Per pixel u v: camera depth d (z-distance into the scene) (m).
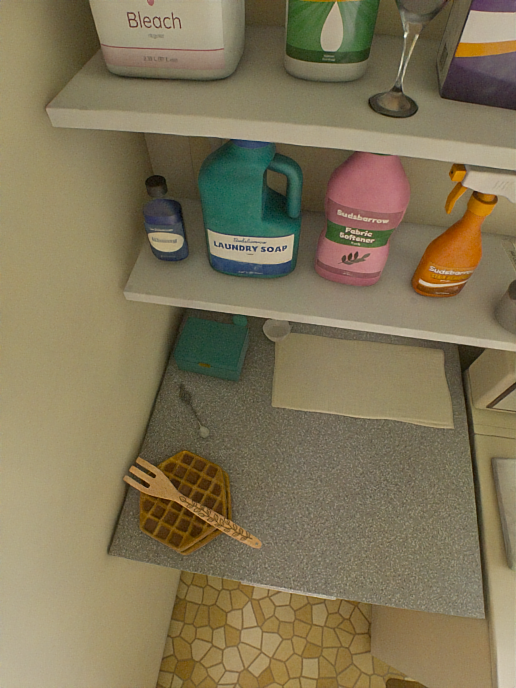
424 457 0.849
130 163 0.637
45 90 0.409
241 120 0.375
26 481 0.475
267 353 0.989
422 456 0.850
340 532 0.771
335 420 0.895
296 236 0.593
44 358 0.483
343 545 0.758
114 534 0.785
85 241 0.539
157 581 1.172
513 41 0.340
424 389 0.934
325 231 0.591
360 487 0.817
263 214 0.558
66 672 0.632
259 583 0.724
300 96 0.398
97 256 0.578
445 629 0.848
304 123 0.369
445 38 0.405
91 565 0.692
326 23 0.364
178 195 0.773
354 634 1.404
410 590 0.715
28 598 0.503
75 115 0.394
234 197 0.523
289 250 0.608
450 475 0.828
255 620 1.430
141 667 1.104
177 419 0.897
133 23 0.371
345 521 0.781
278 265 0.630
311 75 0.407
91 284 0.573
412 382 0.944
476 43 0.349
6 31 0.341
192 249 0.696
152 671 1.244
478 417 0.892
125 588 0.889
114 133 0.571
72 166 0.482
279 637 1.401
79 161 0.495
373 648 1.321
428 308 0.627
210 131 0.389
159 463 0.844
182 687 1.318
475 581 0.720
